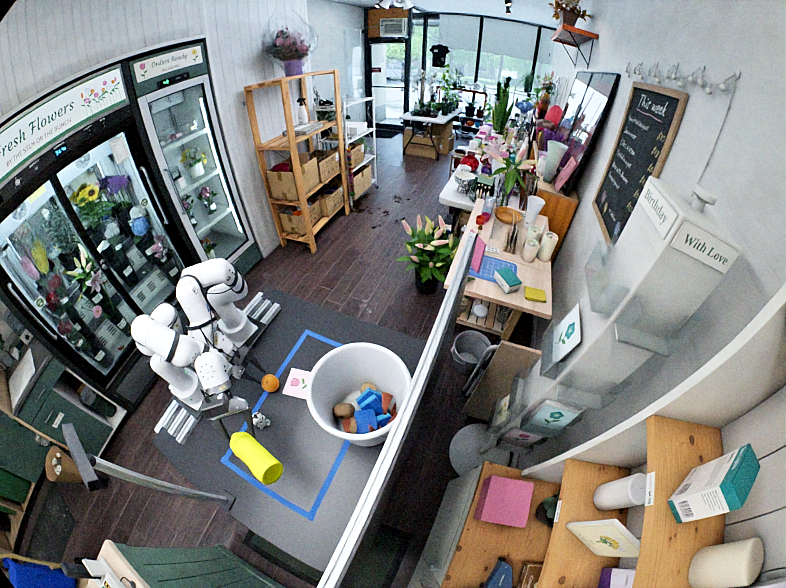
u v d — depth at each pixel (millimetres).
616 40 932
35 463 635
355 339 1177
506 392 1291
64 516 600
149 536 852
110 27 459
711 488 147
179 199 1474
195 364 580
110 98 730
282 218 2535
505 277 1200
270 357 1094
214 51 1202
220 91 1439
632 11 651
